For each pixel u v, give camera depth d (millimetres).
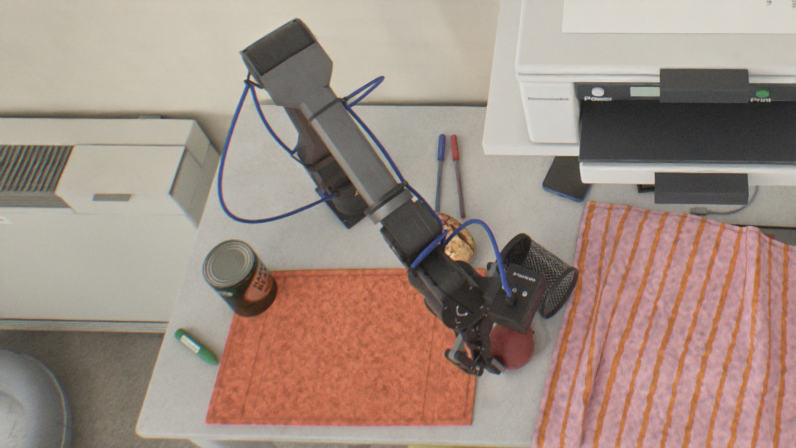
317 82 1182
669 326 1359
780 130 1065
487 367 1302
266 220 1355
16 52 1587
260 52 1182
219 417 1337
